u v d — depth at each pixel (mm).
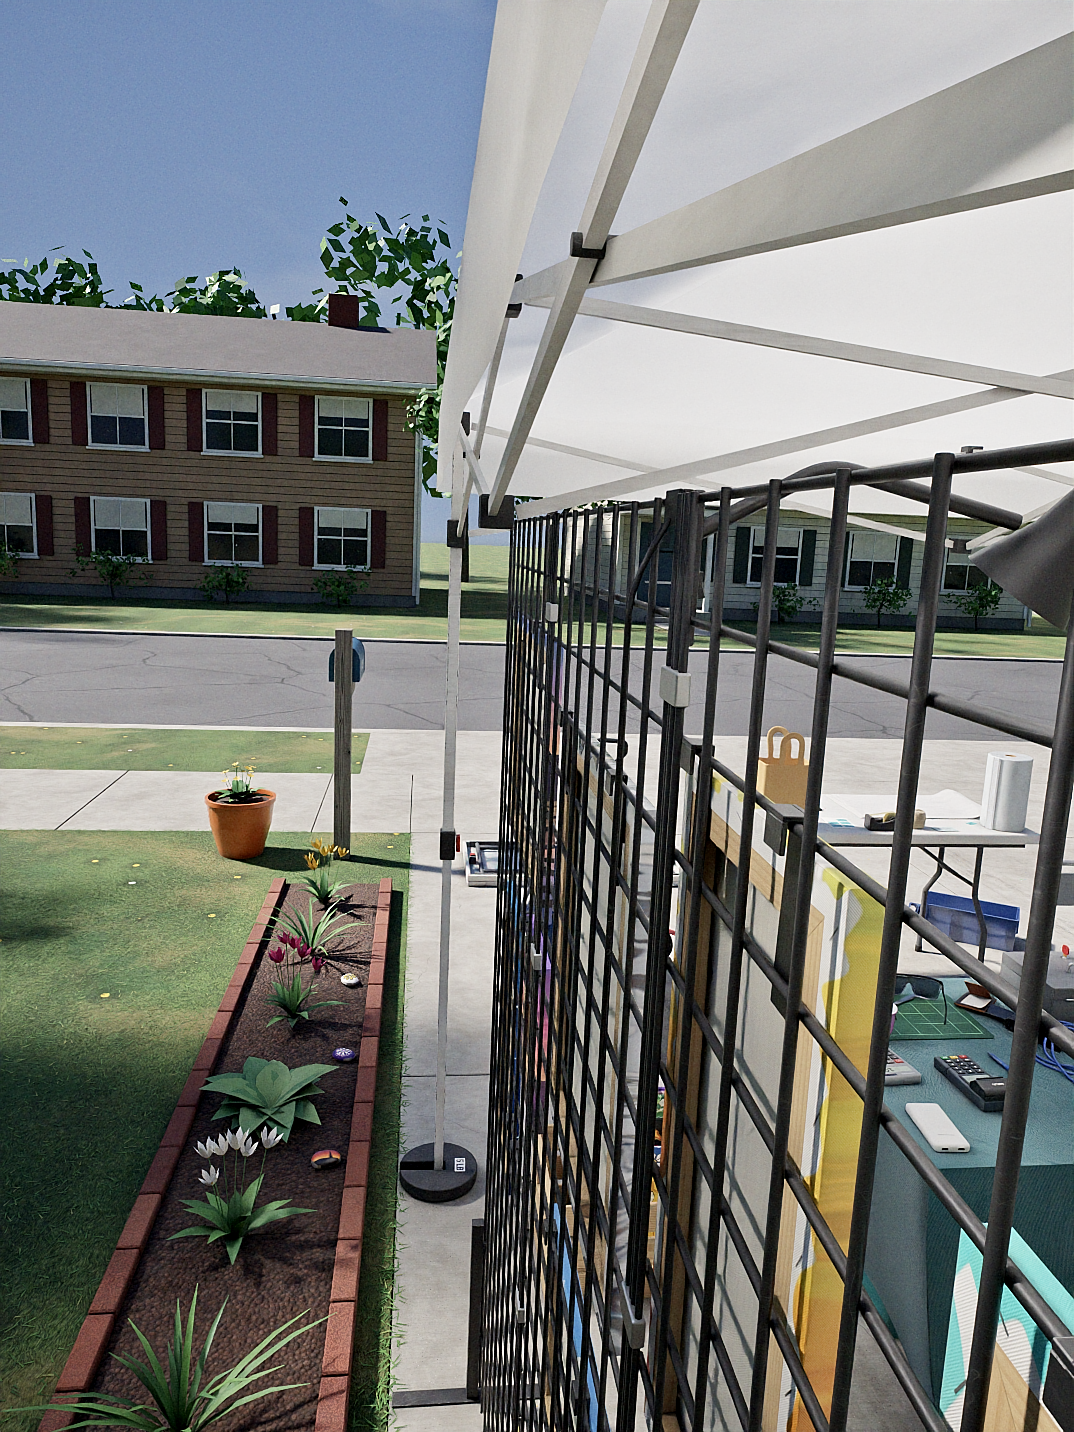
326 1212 2621
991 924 4658
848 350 1176
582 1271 2487
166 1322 2237
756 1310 550
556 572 1209
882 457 2665
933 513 313
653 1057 658
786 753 3978
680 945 658
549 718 1240
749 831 487
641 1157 685
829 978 421
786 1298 463
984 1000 2431
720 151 870
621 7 604
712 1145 636
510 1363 1506
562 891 1190
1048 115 141
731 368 2268
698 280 1635
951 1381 320
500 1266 1734
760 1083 551
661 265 373
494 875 5210
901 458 2671
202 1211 2478
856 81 811
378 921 4522
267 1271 2404
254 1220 2519
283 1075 3135
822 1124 425
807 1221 439
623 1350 732
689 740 599
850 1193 429
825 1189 428
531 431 2549
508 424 2539
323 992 3866
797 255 1950
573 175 885
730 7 624
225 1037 3484
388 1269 2473
